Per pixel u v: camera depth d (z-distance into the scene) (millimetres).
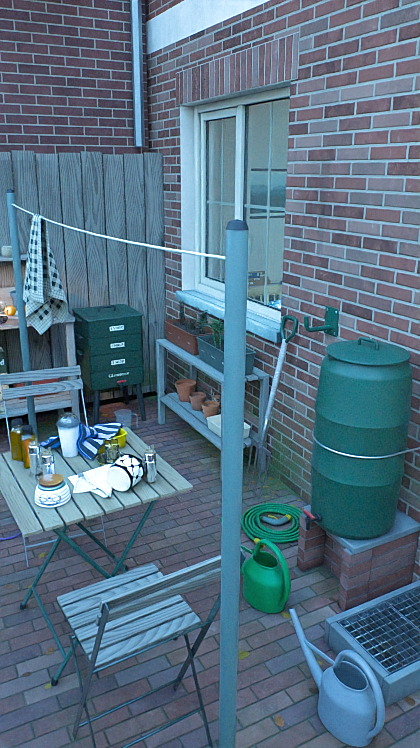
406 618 2291
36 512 1926
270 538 2968
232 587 1170
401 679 2019
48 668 2188
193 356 3782
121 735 1924
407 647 2165
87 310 4231
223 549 1150
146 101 4409
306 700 2058
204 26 3555
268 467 3638
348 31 2500
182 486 2095
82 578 2682
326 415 2325
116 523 3109
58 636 2346
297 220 3018
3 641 2316
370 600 2533
